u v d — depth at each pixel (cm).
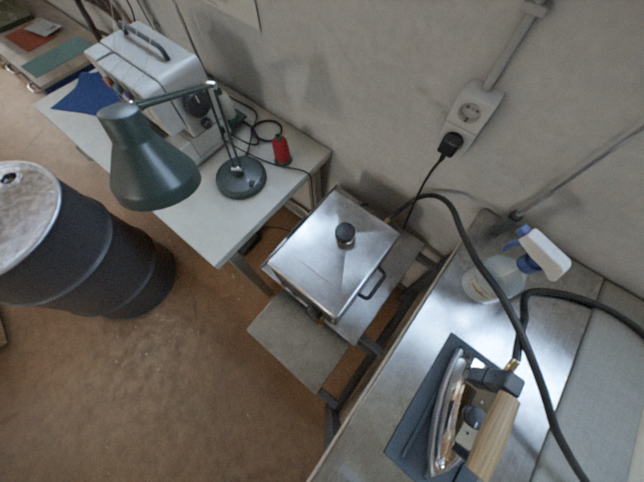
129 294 123.4
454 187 69.6
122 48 69.2
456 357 50.8
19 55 154.1
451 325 55.8
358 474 45.7
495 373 43.8
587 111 41.0
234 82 101.3
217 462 117.0
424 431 47.9
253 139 94.4
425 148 66.2
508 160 54.8
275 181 87.1
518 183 57.2
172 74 66.0
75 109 100.1
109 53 69.5
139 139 38.4
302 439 120.5
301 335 101.3
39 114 203.3
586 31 35.0
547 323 56.0
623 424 48.4
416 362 52.9
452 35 45.0
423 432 47.9
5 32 163.1
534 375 42.4
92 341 137.2
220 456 117.9
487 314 56.8
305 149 92.6
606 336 54.6
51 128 197.5
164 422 123.0
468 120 50.3
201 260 155.4
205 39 92.6
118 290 116.6
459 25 43.3
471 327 55.7
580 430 48.1
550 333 55.2
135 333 138.9
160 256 140.7
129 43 70.1
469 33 43.2
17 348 135.7
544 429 48.4
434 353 53.6
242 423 122.9
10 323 140.7
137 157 39.0
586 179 48.1
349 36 57.1
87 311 116.7
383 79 59.5
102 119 35.5
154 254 133.9
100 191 174.8
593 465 46.0
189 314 142.9
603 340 54.3
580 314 56.8
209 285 149.4
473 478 45.2
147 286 131.2
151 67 66.1
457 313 56.8
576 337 54.9
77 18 164.5
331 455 46.8
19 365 132.5
